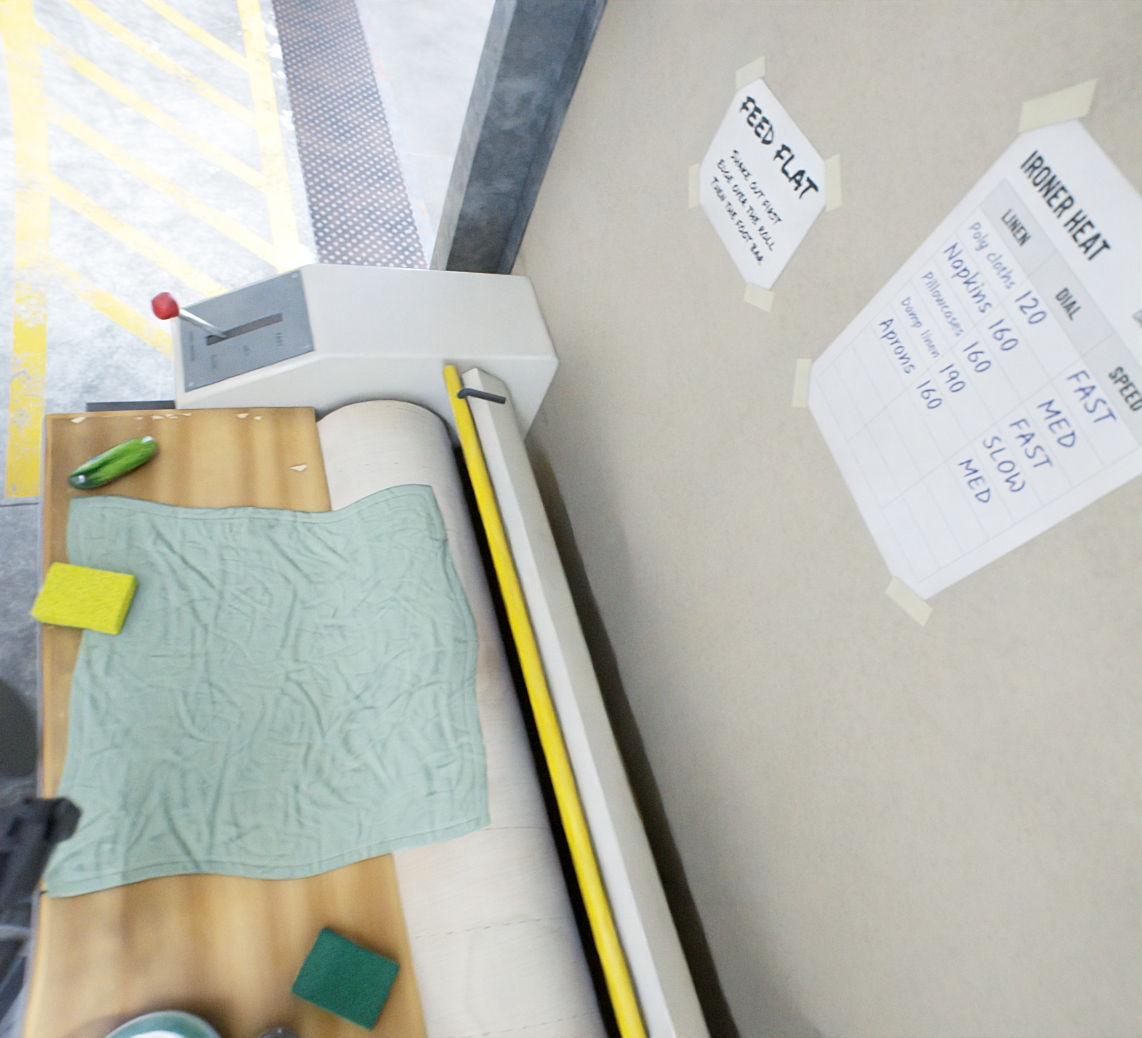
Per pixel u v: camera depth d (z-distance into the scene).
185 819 0.706
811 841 0.783
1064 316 0.505
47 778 0.684
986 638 0.583
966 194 0.563
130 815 0.691
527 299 1.078
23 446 1.763
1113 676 0.498
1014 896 0.576
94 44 2.512
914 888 0.665
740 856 0.897
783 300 0.750
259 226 2.353
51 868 0.652
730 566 0.862
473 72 3.184
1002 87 0.529
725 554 0.868
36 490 1.723
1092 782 0.516
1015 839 0.572
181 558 0.827
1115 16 0.472
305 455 0.943
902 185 0.613
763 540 0.807
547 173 1.200
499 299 1.059
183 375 0.925
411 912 0.727
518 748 0.831
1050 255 0.509
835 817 0.748
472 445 0.898
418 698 0.803
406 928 0.726
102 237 2.136
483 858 0.741
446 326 1.000
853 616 0.704
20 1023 0.606
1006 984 0.589
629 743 1.121
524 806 0.793
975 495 0.580
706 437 0.882
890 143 0.619
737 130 0.786
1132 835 0.496
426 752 0.779
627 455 1.050
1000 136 0.534
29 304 1.952
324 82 2.819
